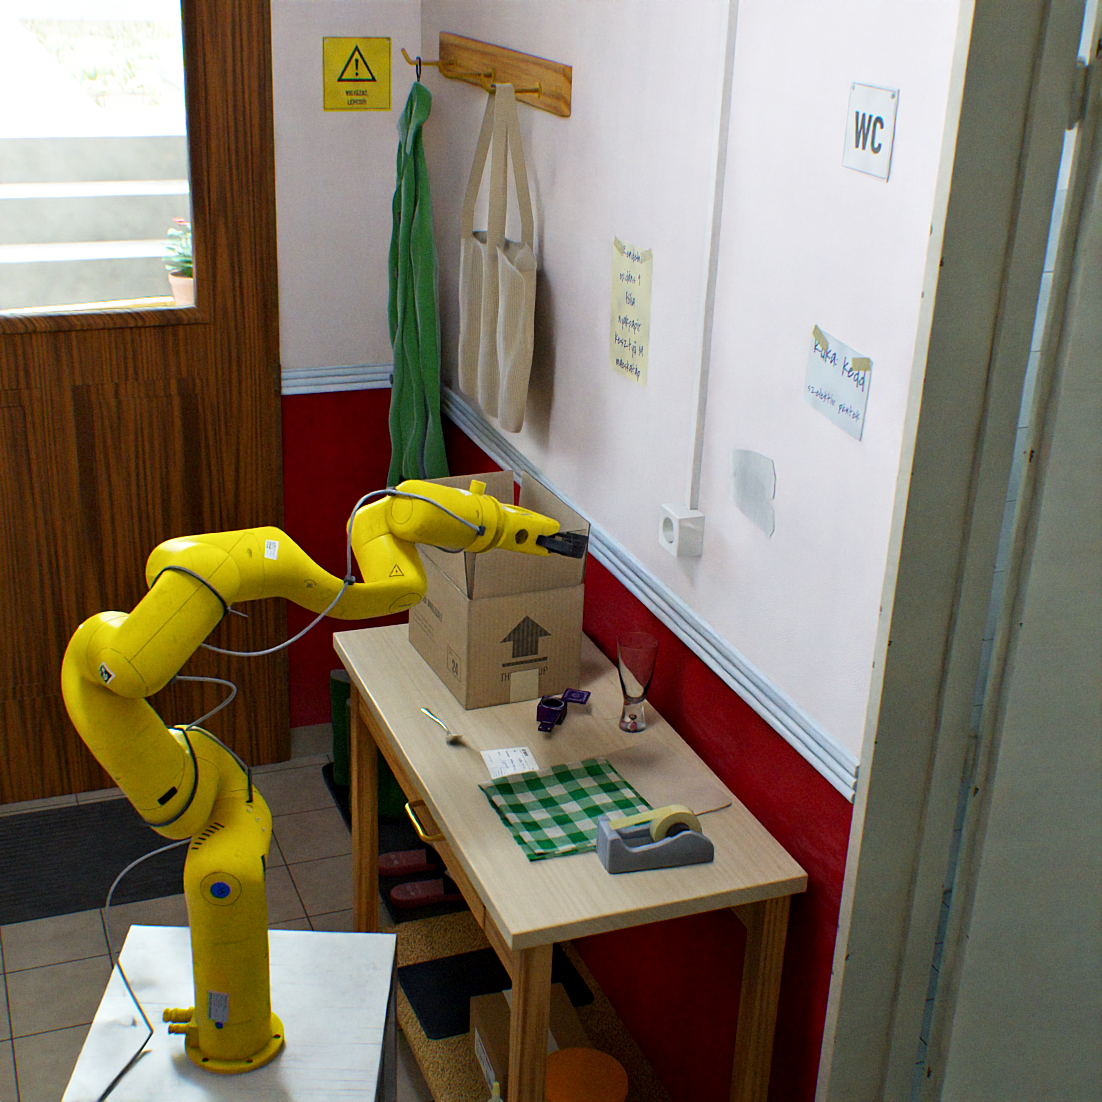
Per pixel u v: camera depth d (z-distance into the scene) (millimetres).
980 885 2046
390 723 2424
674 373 2354
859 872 1998
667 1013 2638
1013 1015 2145
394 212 3179
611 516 2637
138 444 3396
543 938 1965
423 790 2264
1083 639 1927
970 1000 2120
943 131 1667
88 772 3651
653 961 2671
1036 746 1976
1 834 3498
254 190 3291
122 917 3243
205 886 1865
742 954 2347
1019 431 3041
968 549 1847
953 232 1690
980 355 1763
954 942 2108
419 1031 2679
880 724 1916
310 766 3830
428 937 2922
